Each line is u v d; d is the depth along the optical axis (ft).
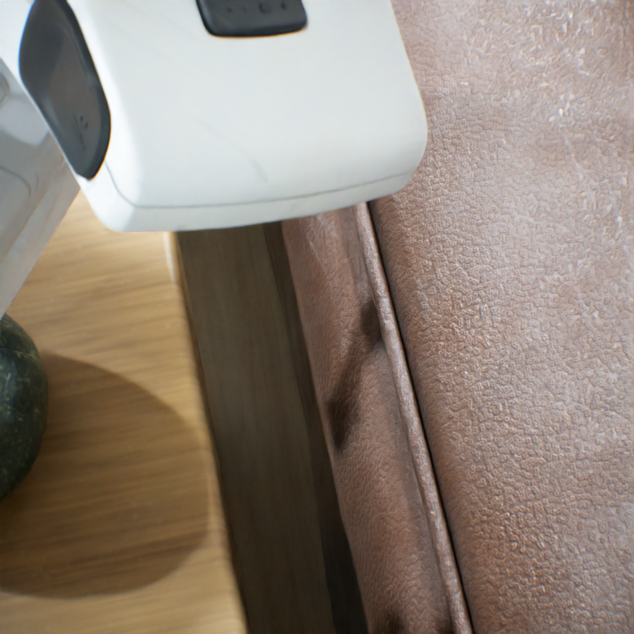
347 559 1.730
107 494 1.637
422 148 1.033
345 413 1.684
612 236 1.575
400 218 1.631
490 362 1.536
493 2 1.702
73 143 0.975
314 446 1.853
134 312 1.723
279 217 1.007
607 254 1.567
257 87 0.974
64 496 1.639
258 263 3.824
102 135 0.943
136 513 1.626
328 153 0.987
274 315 3.763
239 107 0.963
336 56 1.010
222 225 0.990
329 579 1.898
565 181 1.605
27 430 1.561
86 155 0.962
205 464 1.645
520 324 1.544
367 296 1.664
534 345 1.533
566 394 1.509
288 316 1.935
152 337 1.709
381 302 1.627
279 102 0.977
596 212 1.588
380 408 1.623
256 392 3.683
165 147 0.934
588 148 1.619
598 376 1.514
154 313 1.720
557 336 1.534
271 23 0.988
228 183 0.956
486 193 1.607
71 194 1.351
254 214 0.990
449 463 1.528
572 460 1.482
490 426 1.513
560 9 1.693
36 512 1.634
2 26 1.009
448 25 1.694
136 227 0.960
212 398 3.684
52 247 1.763
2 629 1.585
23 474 1.577
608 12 1.696
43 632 1.581
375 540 1.619
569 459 1.482
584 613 1.426
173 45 0.957
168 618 1.578
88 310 1.727
